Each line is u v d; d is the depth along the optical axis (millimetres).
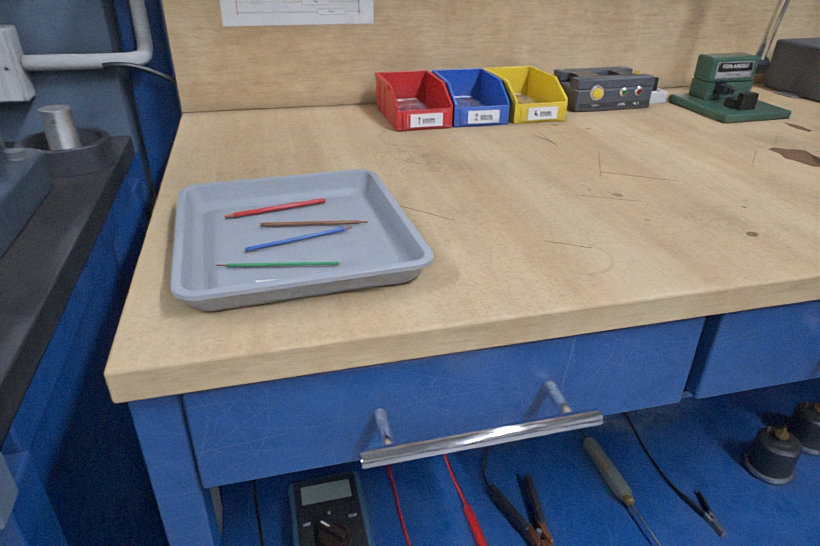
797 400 920
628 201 569
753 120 811
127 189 848
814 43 921
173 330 378
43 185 653
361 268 406
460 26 857
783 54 953
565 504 748
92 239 624
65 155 705
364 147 702
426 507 741
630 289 428
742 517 735
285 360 369
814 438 814
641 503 751
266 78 827
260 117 809
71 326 563
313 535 666
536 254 473
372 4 814
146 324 384
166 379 354
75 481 654
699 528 720
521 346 418
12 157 630
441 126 768
